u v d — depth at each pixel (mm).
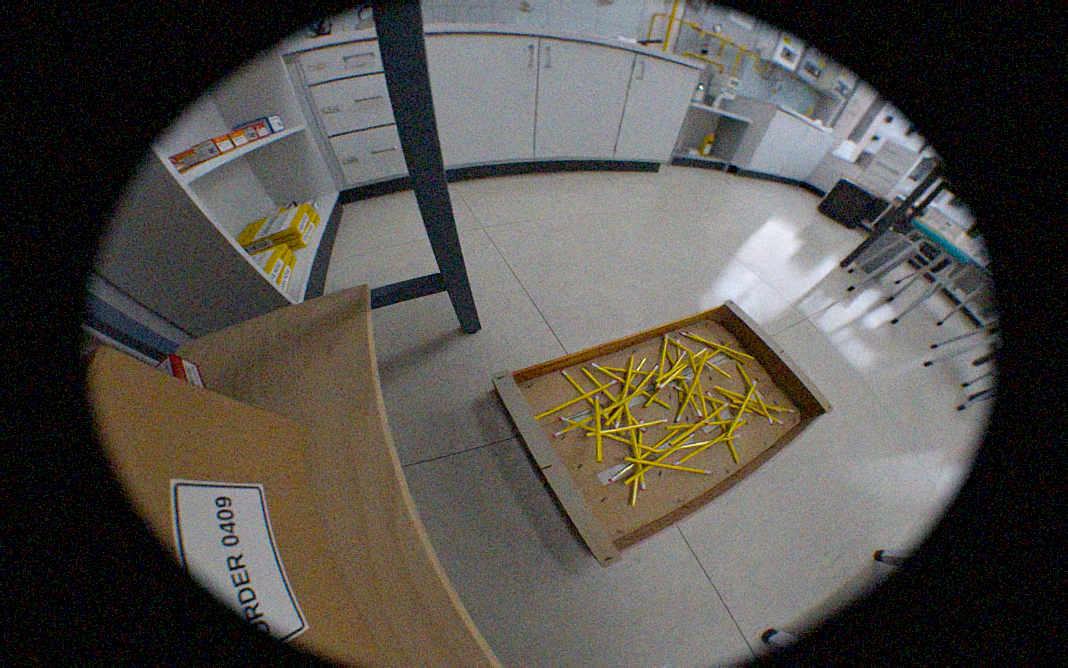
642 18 711
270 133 489
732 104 1372
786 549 307
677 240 901
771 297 741
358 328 338
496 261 759
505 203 1013
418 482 398
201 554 66
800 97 1292
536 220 924
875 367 582
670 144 1235
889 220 652
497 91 767
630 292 703
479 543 340
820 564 272
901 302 854
